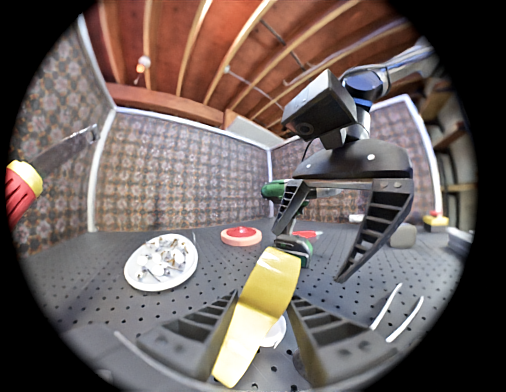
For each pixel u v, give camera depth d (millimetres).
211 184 652
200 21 336
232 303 56
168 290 127
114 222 319
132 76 682
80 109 124
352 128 82
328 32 351
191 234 455
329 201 560
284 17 336
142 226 401
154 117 458
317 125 85
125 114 357
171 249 270
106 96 220
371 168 54
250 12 326
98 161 282
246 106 1594
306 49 594
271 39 563
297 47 598
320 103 61
